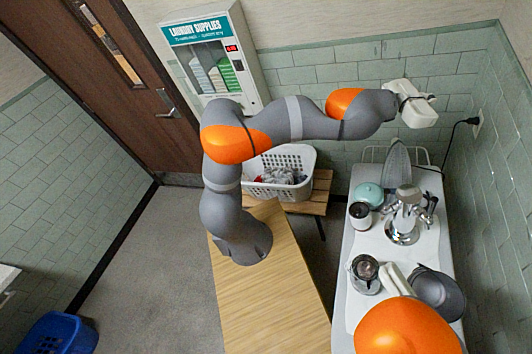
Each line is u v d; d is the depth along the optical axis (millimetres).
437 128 1377
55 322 1929
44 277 1921
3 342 1756
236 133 685
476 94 1114
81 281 2149
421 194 822
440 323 346
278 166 1880
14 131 1729
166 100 1753
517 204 753
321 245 1977
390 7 1014
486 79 1016
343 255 1016
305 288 1138
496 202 882
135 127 2129
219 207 992
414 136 1456
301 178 1807
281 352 1012
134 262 2297
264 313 1115
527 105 728
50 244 1938
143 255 2320
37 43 1681
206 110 738
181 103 1737
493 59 965
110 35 1476
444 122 1338
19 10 1517
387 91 781
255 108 1436
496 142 902
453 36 1032
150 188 2736
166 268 2180
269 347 1033
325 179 1812
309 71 1316
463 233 1199
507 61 858
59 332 1961
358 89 773
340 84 1327
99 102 1993
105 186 2289
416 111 776
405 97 795
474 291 1048
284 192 1623
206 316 1855
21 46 1717
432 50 1090
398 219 907
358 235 1050
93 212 2205
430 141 1456
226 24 1103
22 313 1826
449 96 1226
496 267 867
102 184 2264
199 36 1181
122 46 1515
